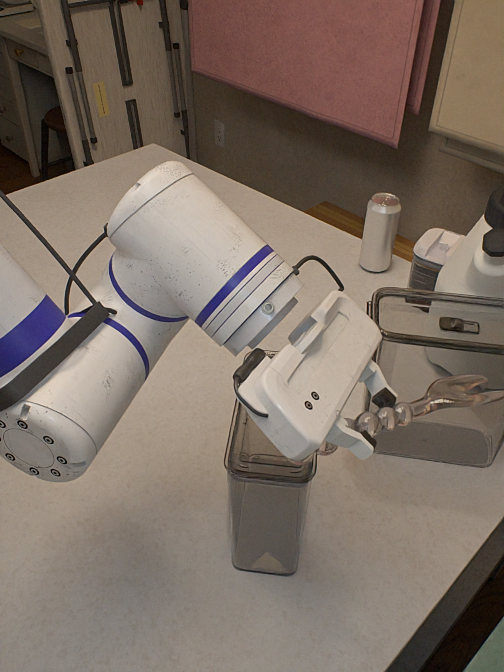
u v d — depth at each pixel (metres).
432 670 1.362
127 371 0.546
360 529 0.804
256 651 0.683
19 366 0.489
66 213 1.451
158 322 0.582
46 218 1.431
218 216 0.527
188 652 0.682
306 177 2.433
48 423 0.473
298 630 0.702
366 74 1.625
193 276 0.518
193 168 1.649
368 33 1.566
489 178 1.857
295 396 0.496
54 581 0.744
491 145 1.456
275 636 0.696
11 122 3.236
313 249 1.338
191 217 0.516
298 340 0.550
